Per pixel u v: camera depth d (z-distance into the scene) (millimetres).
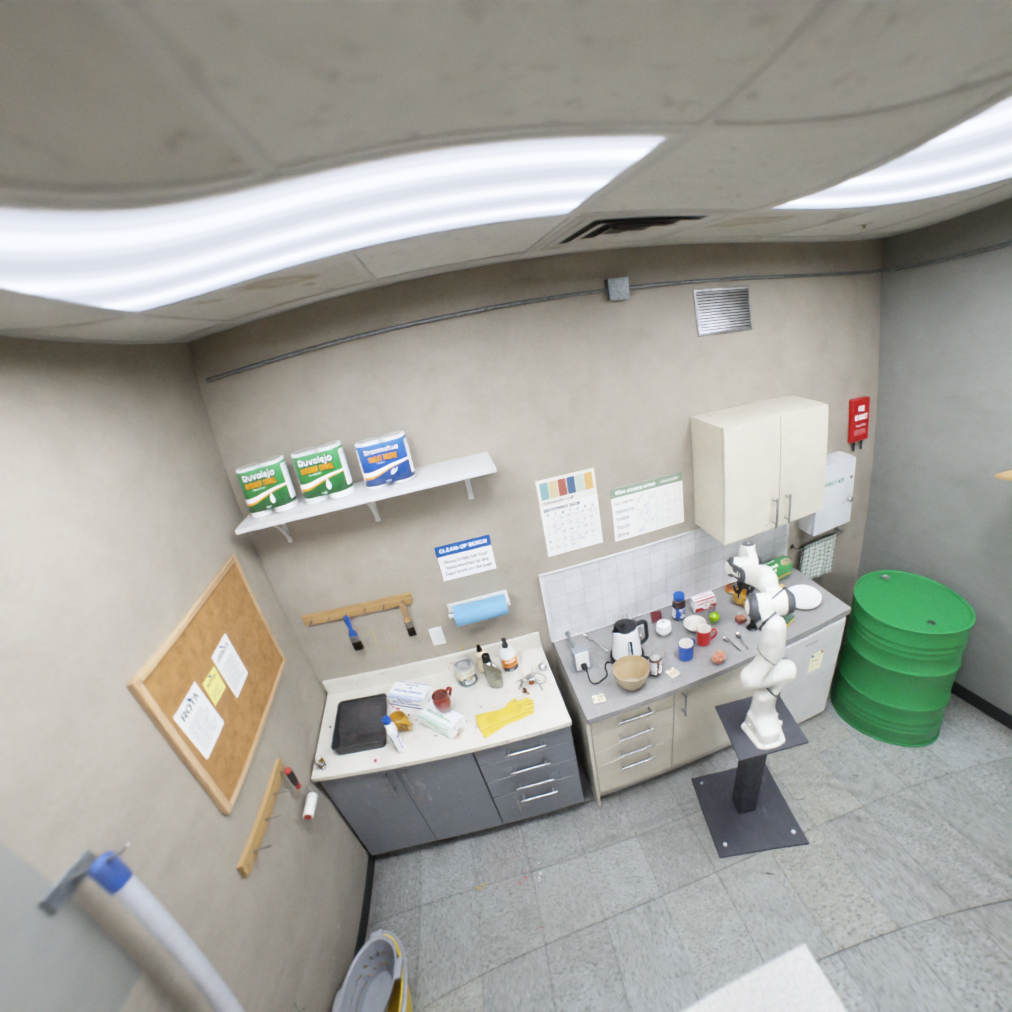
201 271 763
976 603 2150
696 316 2088
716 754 2414
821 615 2171
